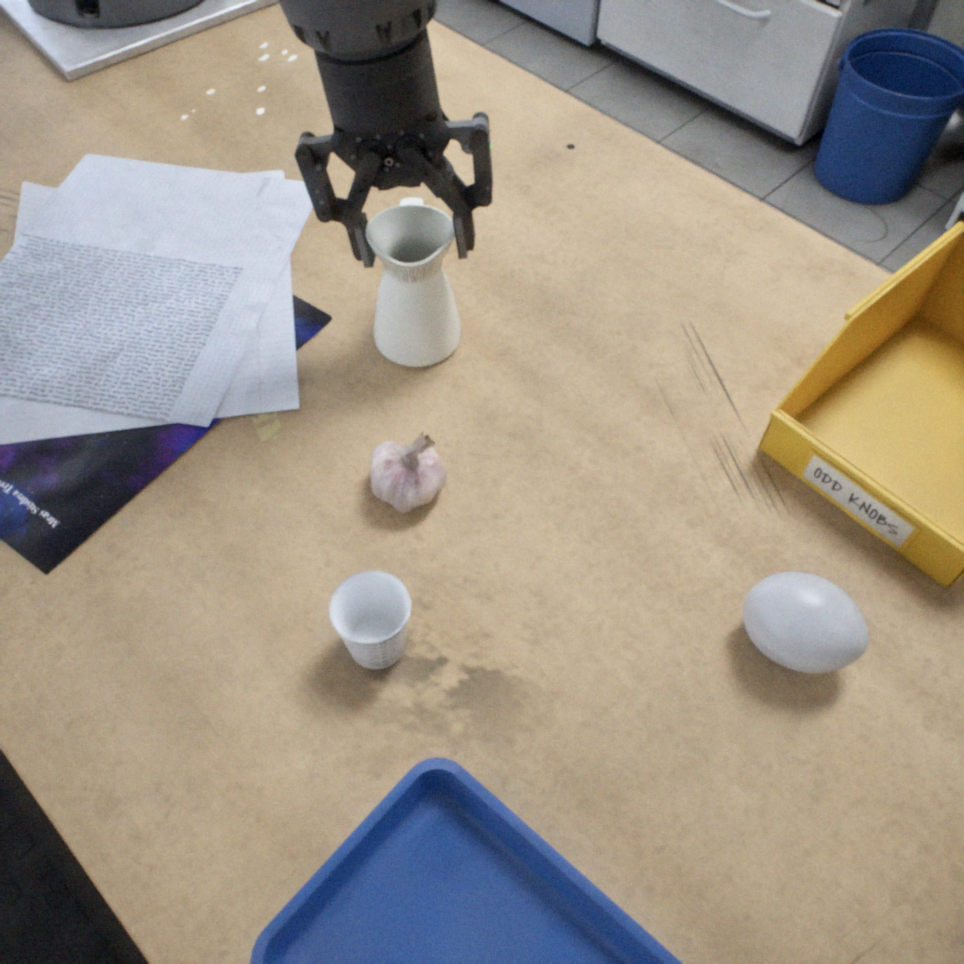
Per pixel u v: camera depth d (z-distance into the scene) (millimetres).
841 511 667
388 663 590
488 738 569
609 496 674
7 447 698
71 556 644
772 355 755
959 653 602
